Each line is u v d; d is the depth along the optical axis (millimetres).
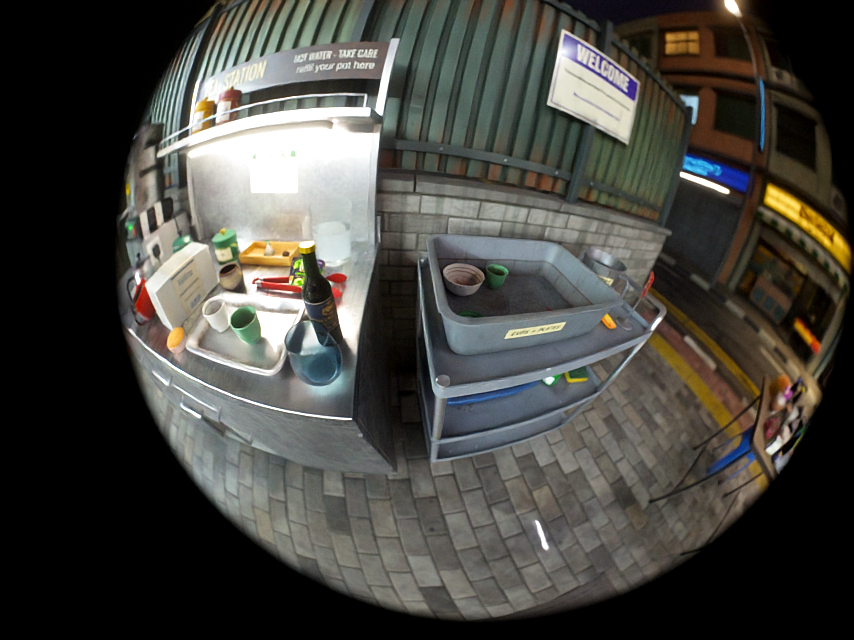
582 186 1050
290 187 518
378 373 615
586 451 827
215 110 301
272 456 399
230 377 166
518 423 568
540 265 776
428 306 537
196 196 328
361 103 617
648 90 849
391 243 796
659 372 1377
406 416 915
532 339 452
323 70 382
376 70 443
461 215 827
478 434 521
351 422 229
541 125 838
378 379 597
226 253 369
